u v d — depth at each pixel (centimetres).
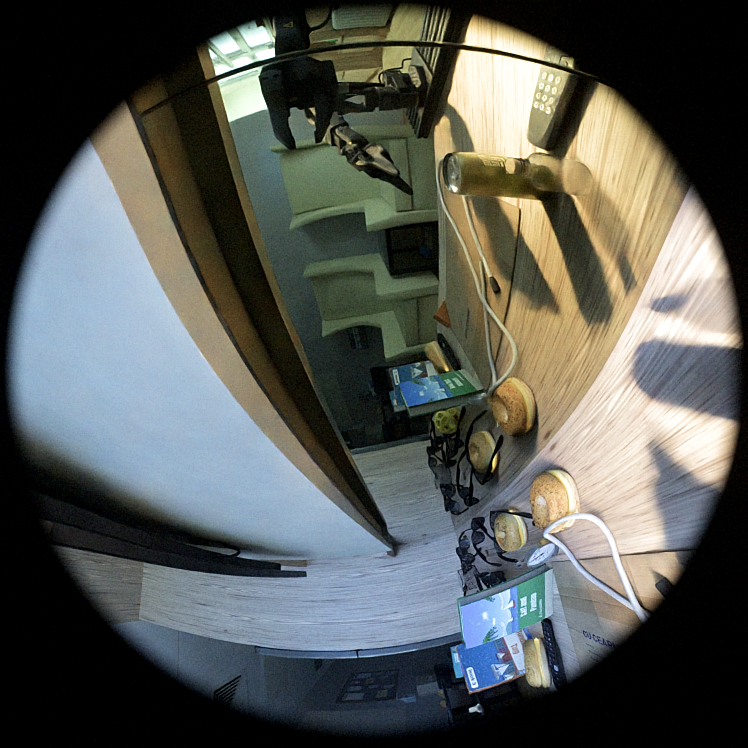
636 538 15.4
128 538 15.9
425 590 97.6
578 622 20.9
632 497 17.1
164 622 76.8
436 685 170.8
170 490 15.0
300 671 203.3
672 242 10.1
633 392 17.9
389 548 65.6
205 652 108.4
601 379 23.0
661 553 11.7
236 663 128.0
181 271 5.9
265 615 89.8
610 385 21.5
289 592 100.5
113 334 5.4
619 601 15.0
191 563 21.4
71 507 11.1
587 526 24.5
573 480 28.4
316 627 86.5
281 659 187.4
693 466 10.3
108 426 8.4
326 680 224.8
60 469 11.7
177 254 5.6
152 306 5.3
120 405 7.6
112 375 6.4
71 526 9.4
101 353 5.6
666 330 12.8
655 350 14.4
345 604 95.9
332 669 266.6
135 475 12.8
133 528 17.3
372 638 81.6
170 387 7.5
